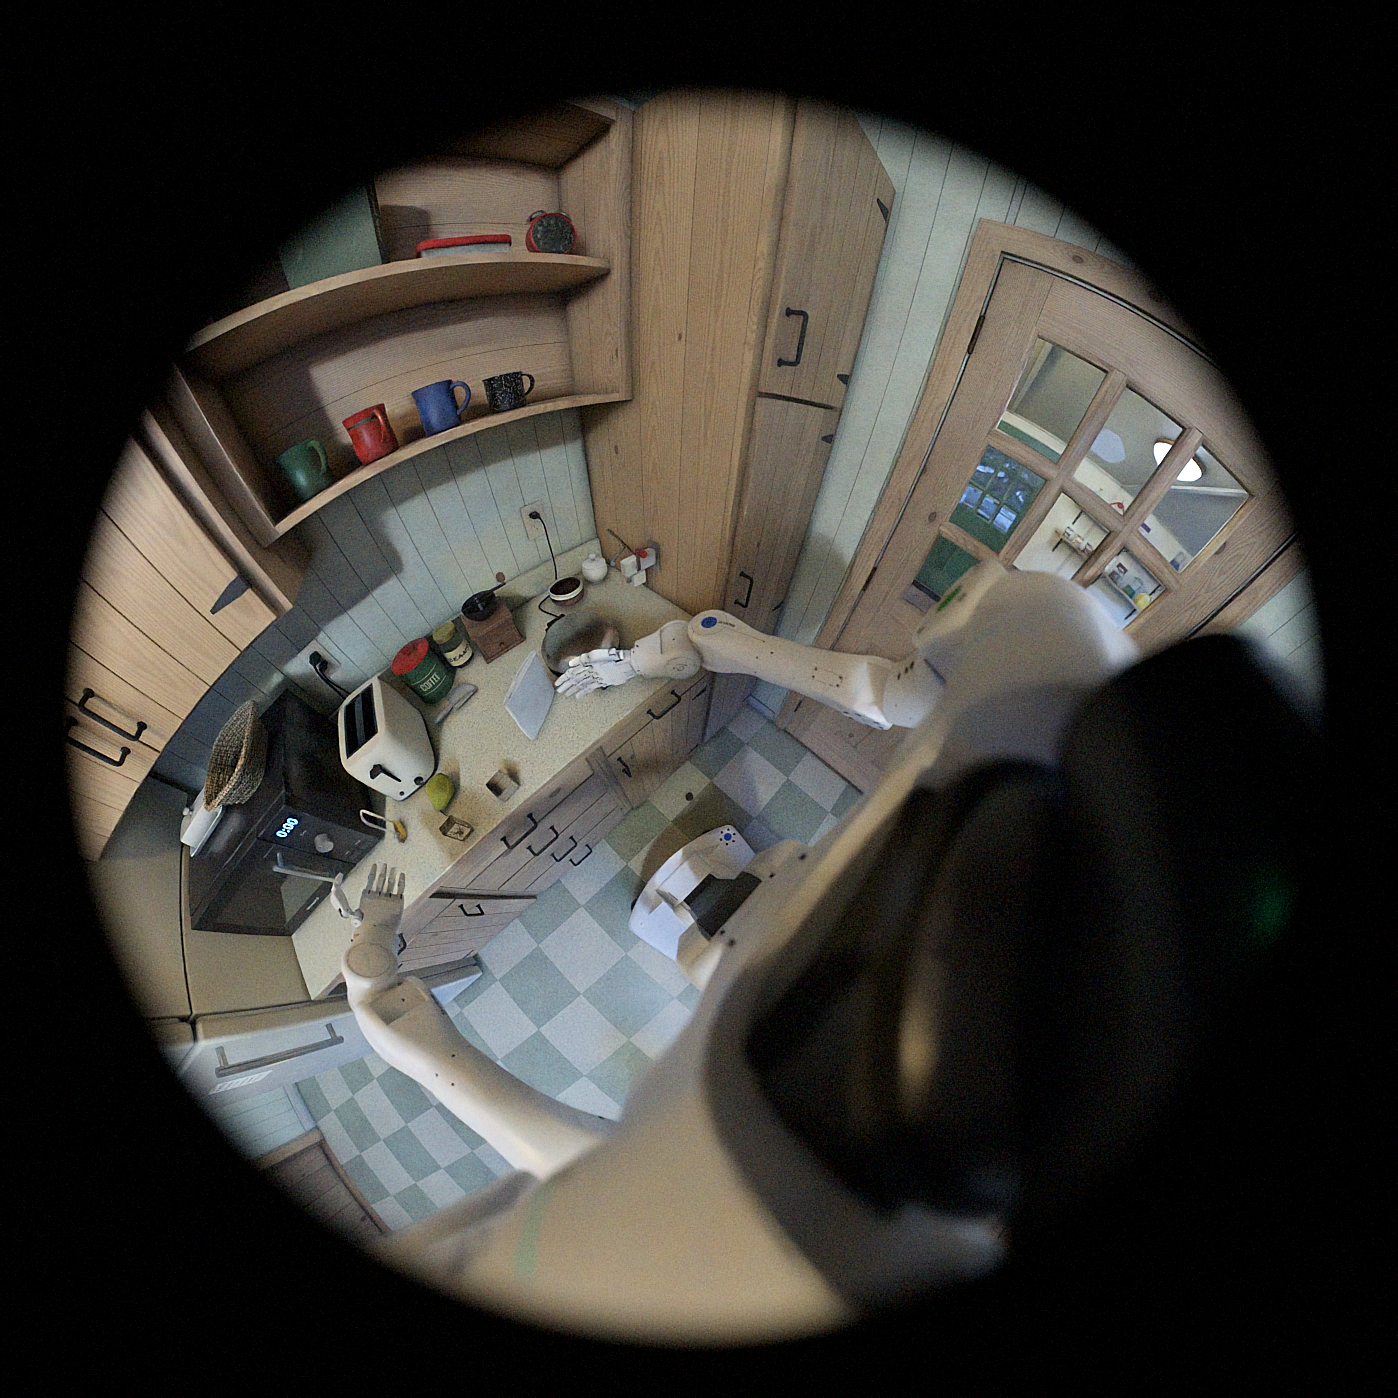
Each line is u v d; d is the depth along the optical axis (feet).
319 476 0.689
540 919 3.856
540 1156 0.317
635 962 3.675
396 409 0.959
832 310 0.883
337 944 1.119
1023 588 0.310
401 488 1.399
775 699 5.491
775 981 0.263
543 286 0.824
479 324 0.875
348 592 1.506
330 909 1.240
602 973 3.538
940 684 0.670
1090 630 0.172
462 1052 0.558
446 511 1.822
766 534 2.348
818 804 5.131
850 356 1.291
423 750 1.889
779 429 1.515
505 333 1.043
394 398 0.893
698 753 5.529
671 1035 3.101
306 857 1.037
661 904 3.151
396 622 2.027
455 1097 0.397
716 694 4.056
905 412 1.524
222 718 0.832
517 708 1.927
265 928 0.737
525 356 1.288
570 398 1.417
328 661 1.596
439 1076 0.434
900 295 0.788
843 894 0.309
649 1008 3.312
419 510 1.630
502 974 3.295
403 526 1.604
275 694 1.246
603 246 0.624
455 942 2.471
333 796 1.313
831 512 2.688
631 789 3.862
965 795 0.173
